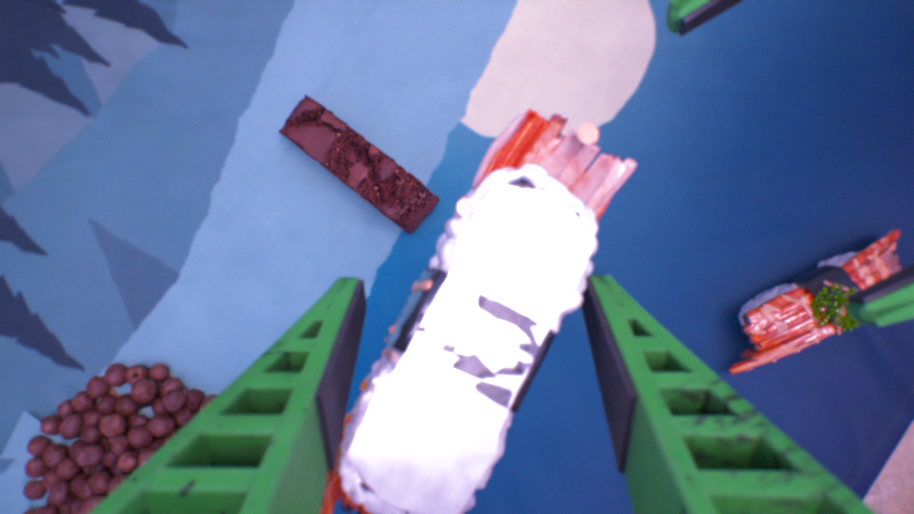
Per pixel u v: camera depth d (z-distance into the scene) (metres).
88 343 0.331
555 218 0.109
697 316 0.303
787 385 0.297
